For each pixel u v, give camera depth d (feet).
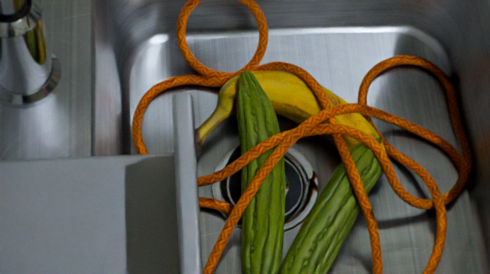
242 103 3.163
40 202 0.768
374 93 3.374
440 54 3.454
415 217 3.160
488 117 3.090
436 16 3.416
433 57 3.451
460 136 3.260
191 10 3.329
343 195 3.028
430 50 3.464
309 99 3.217
